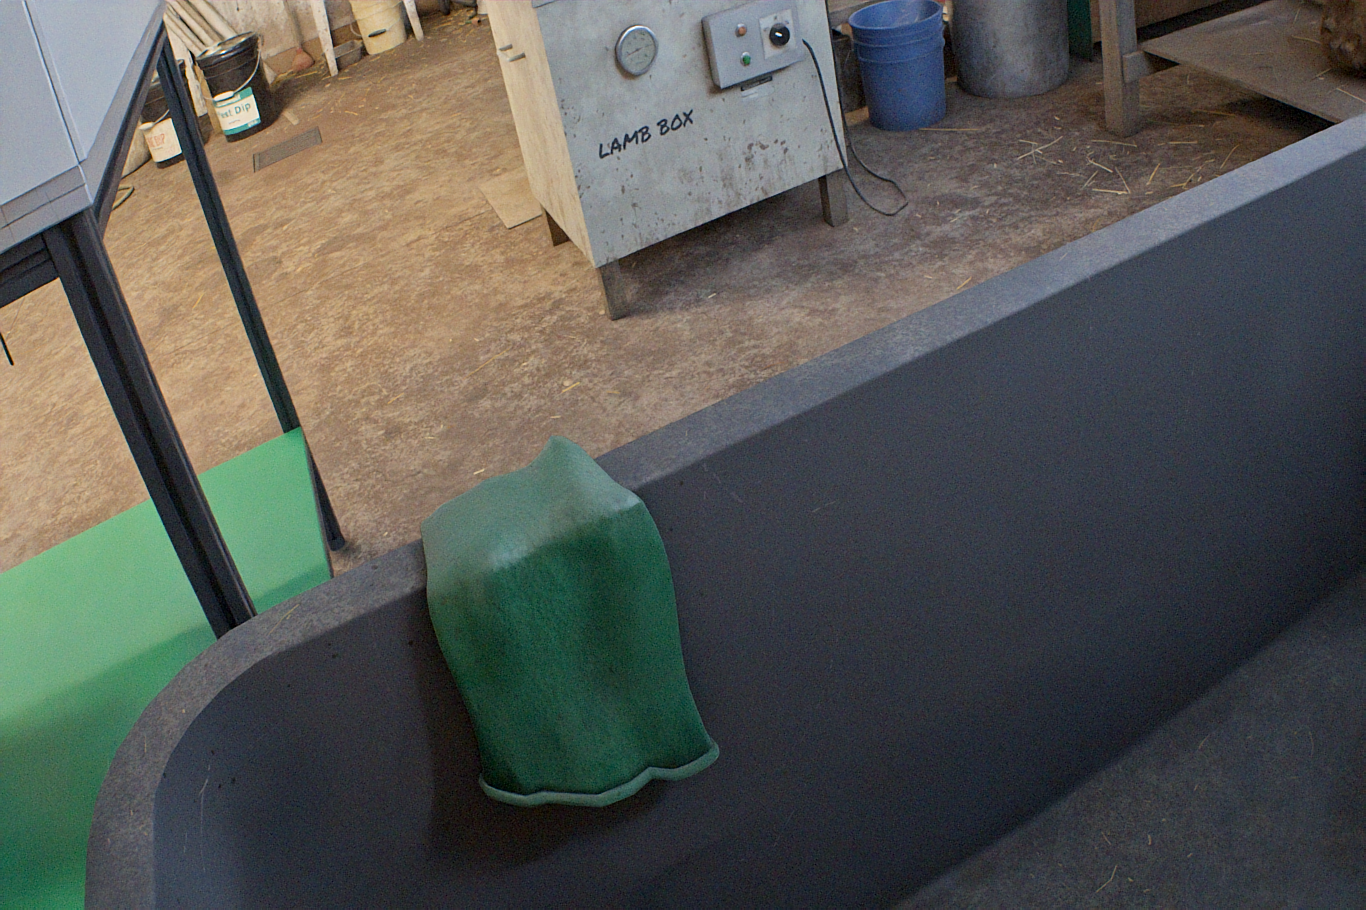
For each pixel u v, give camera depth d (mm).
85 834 1186
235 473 1779
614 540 411
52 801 1243
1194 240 479
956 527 481
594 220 2281
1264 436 538
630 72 2153
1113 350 481
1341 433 564
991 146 2675
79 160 631
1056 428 483
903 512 468
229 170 4322
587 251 2345
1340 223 513
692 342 2243
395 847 436
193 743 372
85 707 1379
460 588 399
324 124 4458
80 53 697
